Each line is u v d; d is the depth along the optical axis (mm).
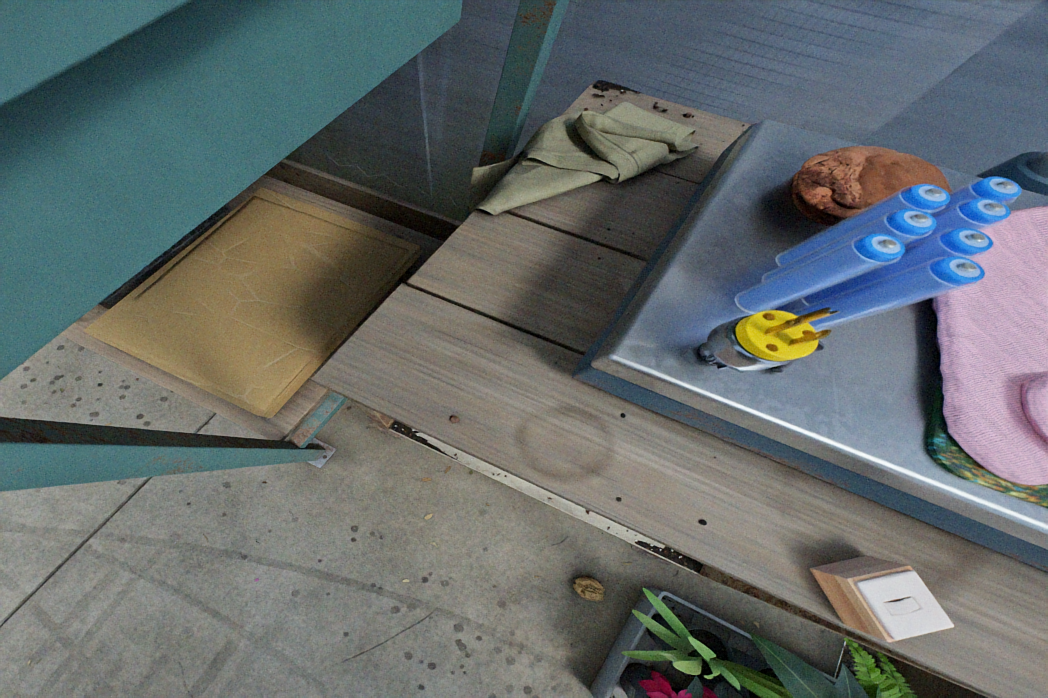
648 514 258
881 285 182
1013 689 222
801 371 211
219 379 640
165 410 908
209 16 161
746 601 759
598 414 284
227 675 714
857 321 223
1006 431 189
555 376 296
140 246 203
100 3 110
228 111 195
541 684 709
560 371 297
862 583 221
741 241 245
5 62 102
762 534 253
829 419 201
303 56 210
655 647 726
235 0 165
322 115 249
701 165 381
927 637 231
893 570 226
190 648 730
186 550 794
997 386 197
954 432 193
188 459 333
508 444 276
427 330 311
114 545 798
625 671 703
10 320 174
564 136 387
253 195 796
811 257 207
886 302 182
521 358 301
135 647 731
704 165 381
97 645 732
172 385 685
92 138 155
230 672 716
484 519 817
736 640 731
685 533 253
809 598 239
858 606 222
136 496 835
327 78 233
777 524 255
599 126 374
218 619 748
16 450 180
